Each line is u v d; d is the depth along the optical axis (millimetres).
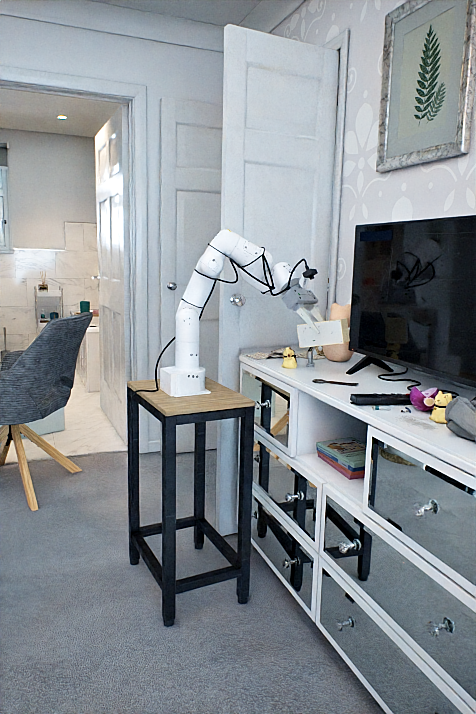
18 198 5612
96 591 1892
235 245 1743
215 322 3189
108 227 3532
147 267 3079
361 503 1378
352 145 2120
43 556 2103
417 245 1523
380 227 1677
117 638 1662
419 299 1525
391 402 1375
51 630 1691
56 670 1529
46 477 2846
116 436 3511
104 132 3510
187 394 1776
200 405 1665
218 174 3042
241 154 2040
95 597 1859
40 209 5706
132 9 2748
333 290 2267
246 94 2019
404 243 1575
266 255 1765
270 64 2038
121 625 1721
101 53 2811
